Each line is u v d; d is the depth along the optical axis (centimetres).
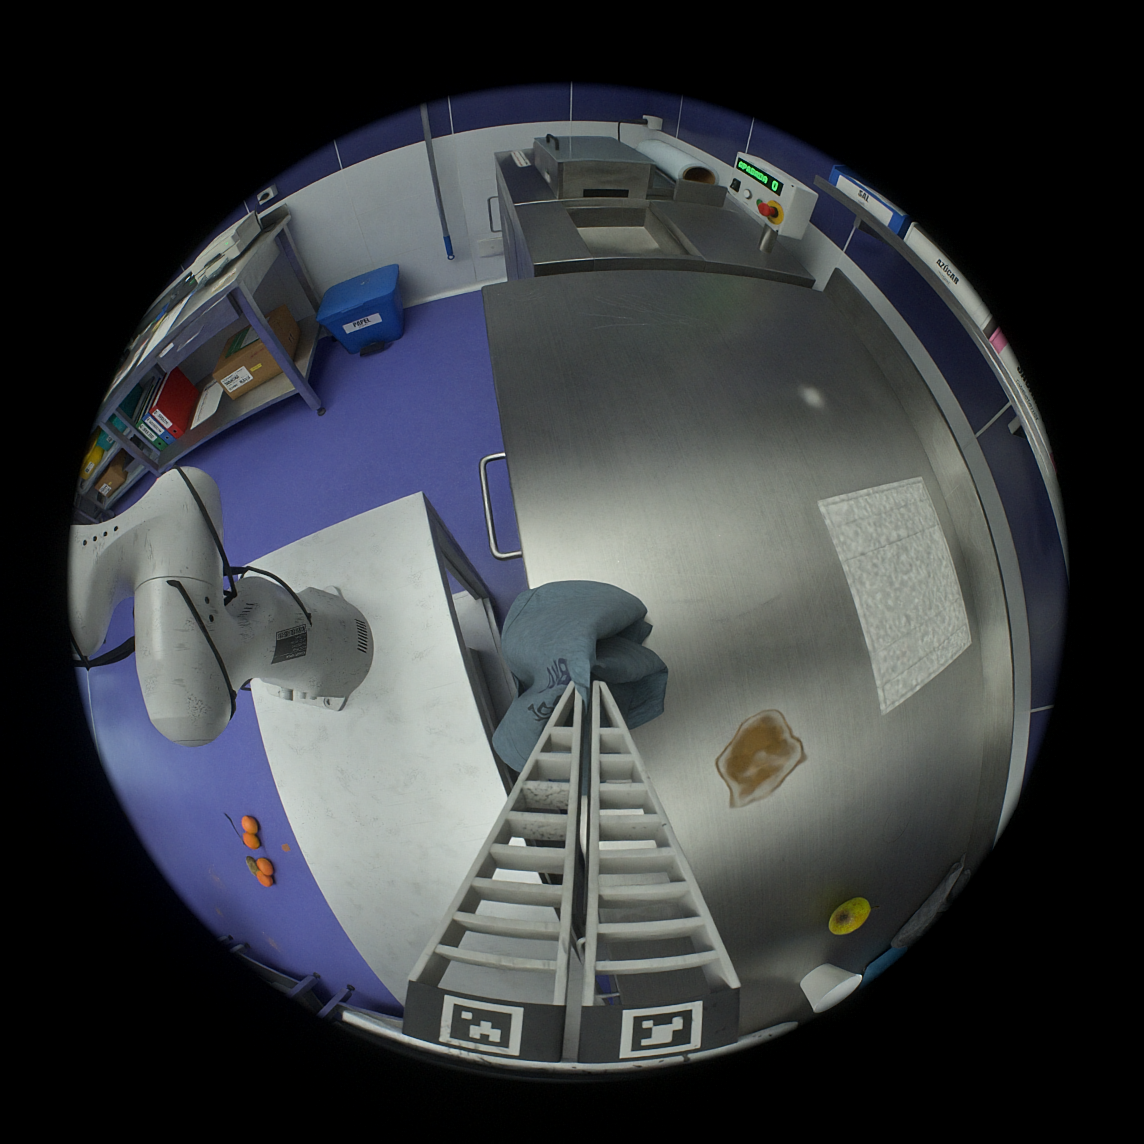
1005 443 29.6
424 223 122.1
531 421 45.8
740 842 34.9
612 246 68.4
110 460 100.5
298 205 78.5
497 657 113.7
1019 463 27.2
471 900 8.8
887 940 27.1
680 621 40.5
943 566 41.9
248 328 114.4
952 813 32.9
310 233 99.7
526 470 44.2
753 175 41.1
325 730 54.2
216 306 68.5
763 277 58.7
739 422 46.3
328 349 161.9
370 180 85.0
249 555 135.9
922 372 44.8
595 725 14.0
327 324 132.9
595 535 42.5
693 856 34.7
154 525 20.5
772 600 41.0
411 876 48.9
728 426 46.1
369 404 151.7
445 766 53.6
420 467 144.0
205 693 22.3
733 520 43.1
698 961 6.4
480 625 115.7
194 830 103.0
